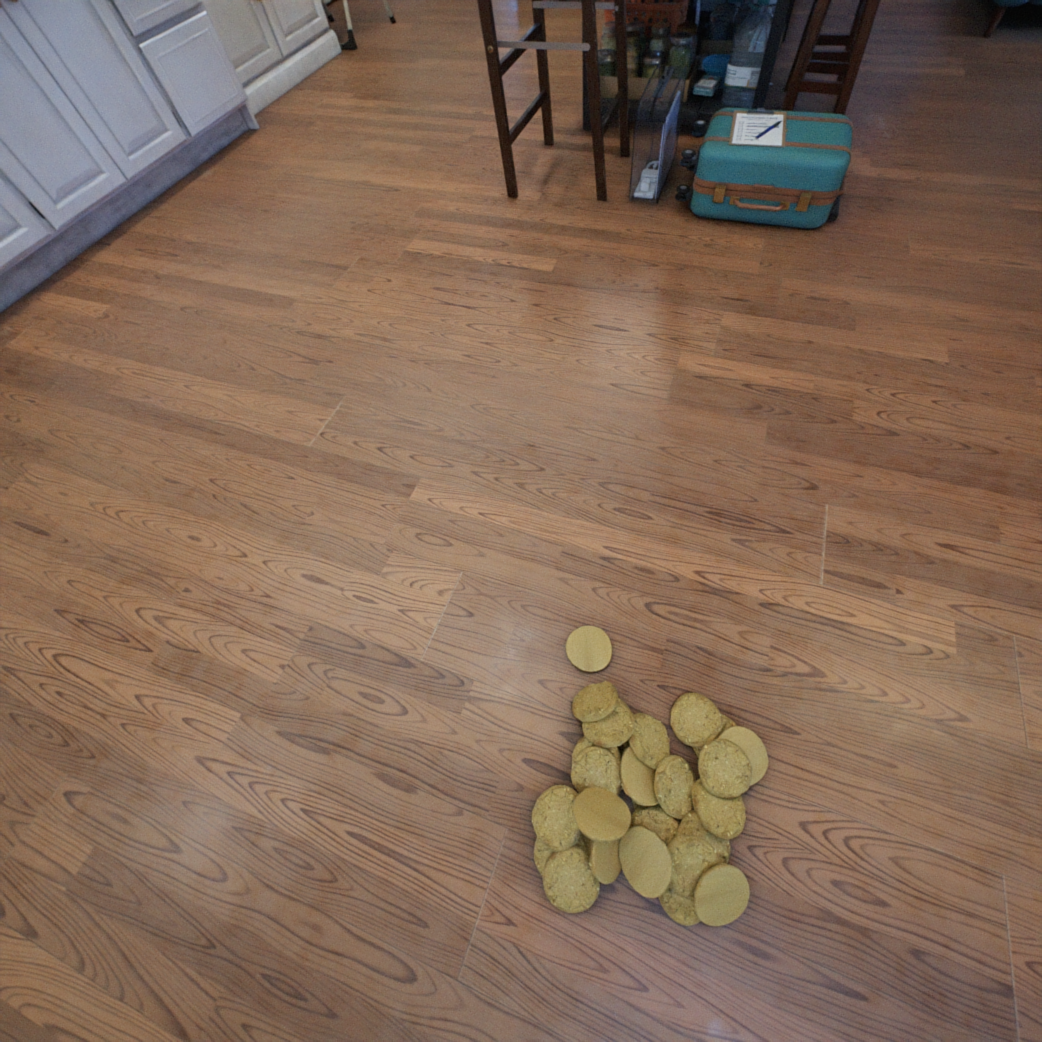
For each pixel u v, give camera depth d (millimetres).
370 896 772
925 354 1280
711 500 1099
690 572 1014
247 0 2284
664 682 906
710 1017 675
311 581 1068
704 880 710
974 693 859
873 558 1001
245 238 1831
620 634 958
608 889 755
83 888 806
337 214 1872
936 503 1055
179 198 2034
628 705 890
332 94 2498
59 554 1153
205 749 904
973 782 792
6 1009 733
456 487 1169
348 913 763
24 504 1240
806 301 1421
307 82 2610
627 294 1497
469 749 871
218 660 990
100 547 1155
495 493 1152
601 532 1078
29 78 1564
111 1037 709
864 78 2147
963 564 981
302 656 982
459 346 1430
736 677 901
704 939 717
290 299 1610
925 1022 657
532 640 965
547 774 842
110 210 1917
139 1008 723
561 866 744
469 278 1598
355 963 732
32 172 1624
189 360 1486
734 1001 681
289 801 850
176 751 906
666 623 963
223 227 1884
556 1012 688
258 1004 716
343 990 717
